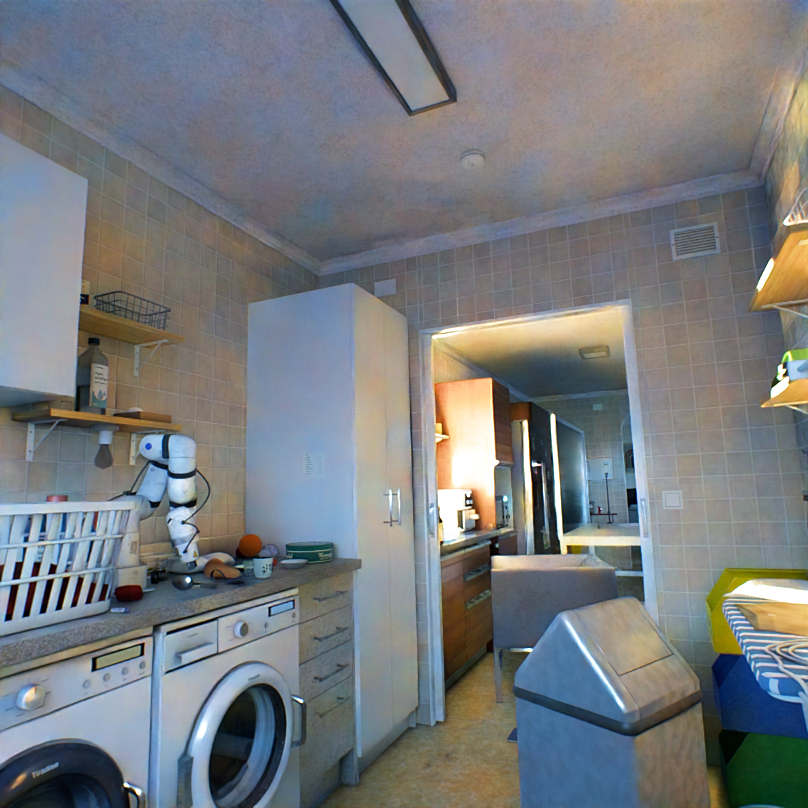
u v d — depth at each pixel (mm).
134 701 1355
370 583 2443
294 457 2549
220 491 2490
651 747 1303
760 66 1851
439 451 4684
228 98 1933
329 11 1593
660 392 2550
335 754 2116
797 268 1415
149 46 1696
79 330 1924
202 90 1890
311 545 2218
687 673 1466
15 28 1615
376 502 2560
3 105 1746
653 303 2608
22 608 1158
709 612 2145
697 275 2545
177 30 1641
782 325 2372
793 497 2294
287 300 2674
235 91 1900
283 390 2619
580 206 2742
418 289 3117
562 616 1442
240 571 2007
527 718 1502
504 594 3123
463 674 3557
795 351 1473
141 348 2160
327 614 2152
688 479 2460
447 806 2059
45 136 1865
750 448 2379
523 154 2318
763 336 2408
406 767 2364
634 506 9228
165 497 2206
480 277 2976
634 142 2252
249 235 2825
